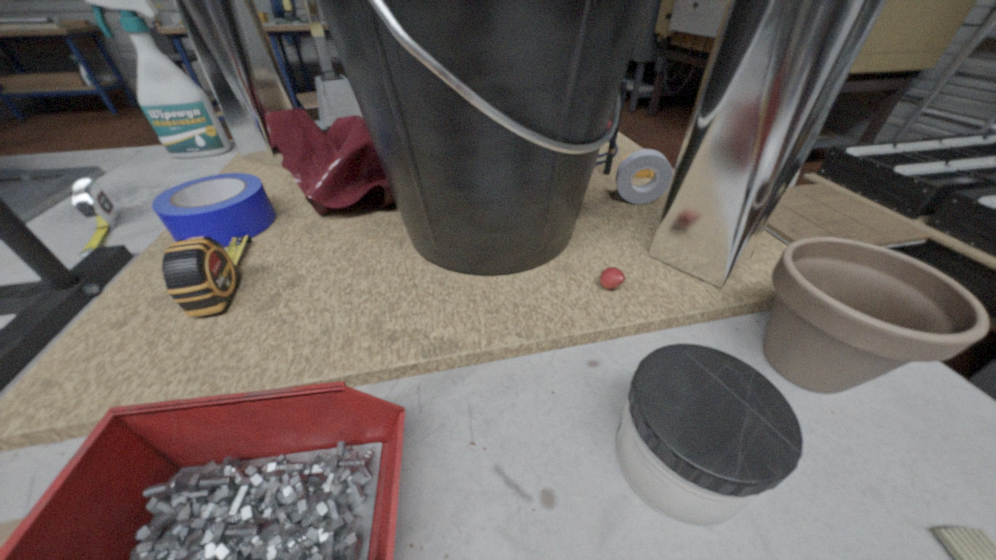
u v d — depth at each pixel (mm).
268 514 219
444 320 343
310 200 466
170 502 220
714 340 345
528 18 223
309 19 2712
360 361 306
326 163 526
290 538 207
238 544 208
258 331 333
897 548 218
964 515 231
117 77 4020
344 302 363
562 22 230
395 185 356
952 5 2071
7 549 158
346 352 313
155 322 342
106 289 407
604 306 356
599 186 567
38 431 260
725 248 351
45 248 358
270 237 457
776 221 1385
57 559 175
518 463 258
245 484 227
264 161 640
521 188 315
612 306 356
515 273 395
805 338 273
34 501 240
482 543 221
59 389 286
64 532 178
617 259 417
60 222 523
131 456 216
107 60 3917
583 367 322
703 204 347
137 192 598
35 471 255
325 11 268
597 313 349
